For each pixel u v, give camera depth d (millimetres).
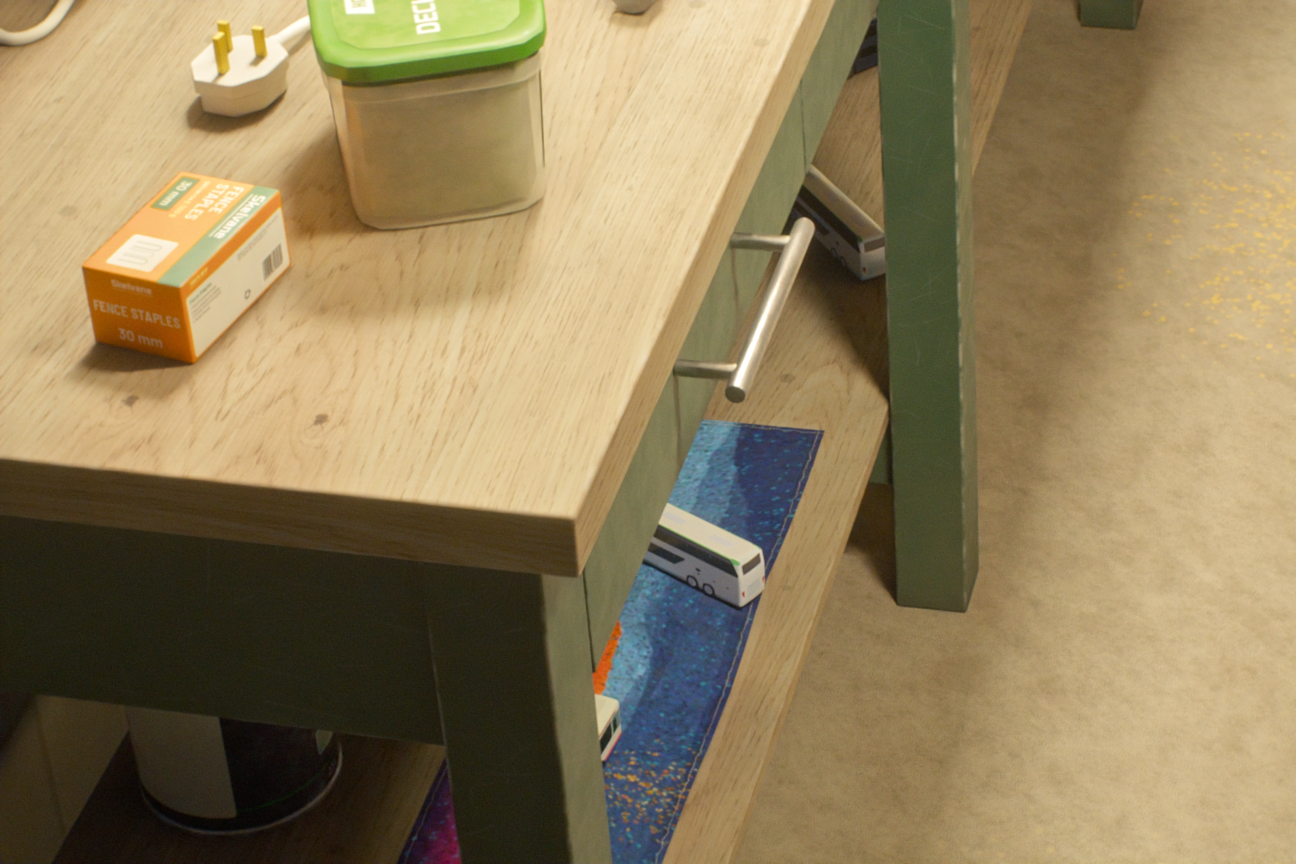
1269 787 2666
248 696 1690
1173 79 3589
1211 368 3145
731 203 1753
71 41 1916
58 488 1583
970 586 2878
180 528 1578
